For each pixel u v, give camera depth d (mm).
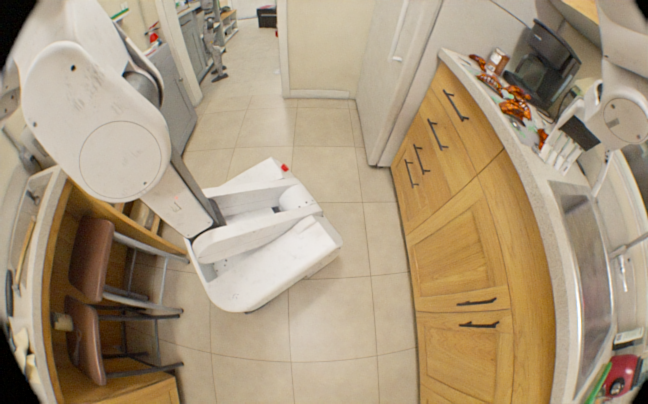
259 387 722
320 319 943
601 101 69
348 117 1632
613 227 257
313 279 1038
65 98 53
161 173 223
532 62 426
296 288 1005
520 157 353
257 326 885
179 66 1158
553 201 294
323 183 1313
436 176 785
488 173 495
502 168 438
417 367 839
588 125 109
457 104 604
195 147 1353
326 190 1291
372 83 1154
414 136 958
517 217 387
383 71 947
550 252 262
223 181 1244
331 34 1195
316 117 1594
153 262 927
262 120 1530
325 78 1550
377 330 938
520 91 474
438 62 675
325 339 896
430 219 834
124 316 438
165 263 769
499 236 448
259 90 1725
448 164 698
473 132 545
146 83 197
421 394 669
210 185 1220
